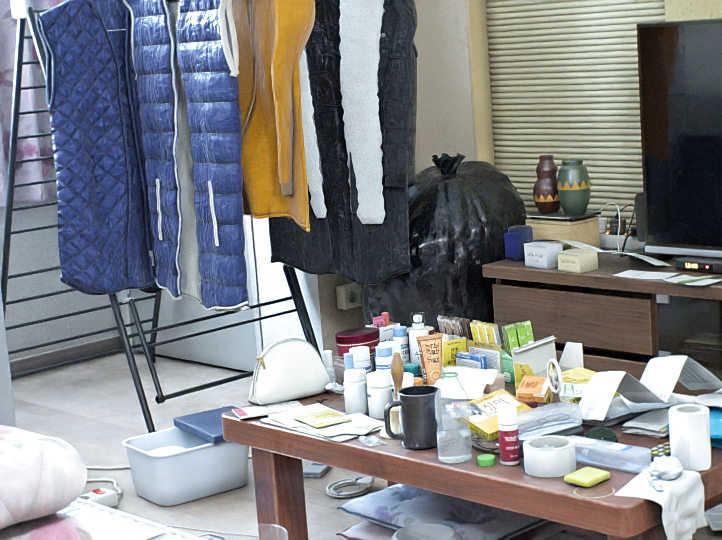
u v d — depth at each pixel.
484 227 4.178
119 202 3.998
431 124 4.655
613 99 4.222
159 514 3.488
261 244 4.667
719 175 3.667
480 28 4.502
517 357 3.039
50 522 1.531
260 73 3.705
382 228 4.066
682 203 3.759
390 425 2.722
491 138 4.571
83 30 3.902
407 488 3.234
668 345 3.755
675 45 3.697
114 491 3.566
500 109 4.536
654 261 3.832
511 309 4.043
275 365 3.120
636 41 4.133
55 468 1.503
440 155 4.649
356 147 3.979
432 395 2.715
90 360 5.232
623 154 4.236
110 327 5.294
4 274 4.535
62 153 3.888
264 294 4.697
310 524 3.341
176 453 3.508
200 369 4.966
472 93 4.507
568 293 3.888
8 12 4.843
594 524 2.389
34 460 1.496
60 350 5.148
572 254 3.839
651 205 3.829
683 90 3.702
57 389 4.829
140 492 3.620
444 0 4.529
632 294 4.168
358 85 3.935
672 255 3.907
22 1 4.153
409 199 4.299
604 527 2.375
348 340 3.238
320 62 4.045
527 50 4.421
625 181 4.242
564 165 4.076
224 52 3.598
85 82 3.911
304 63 3.972
